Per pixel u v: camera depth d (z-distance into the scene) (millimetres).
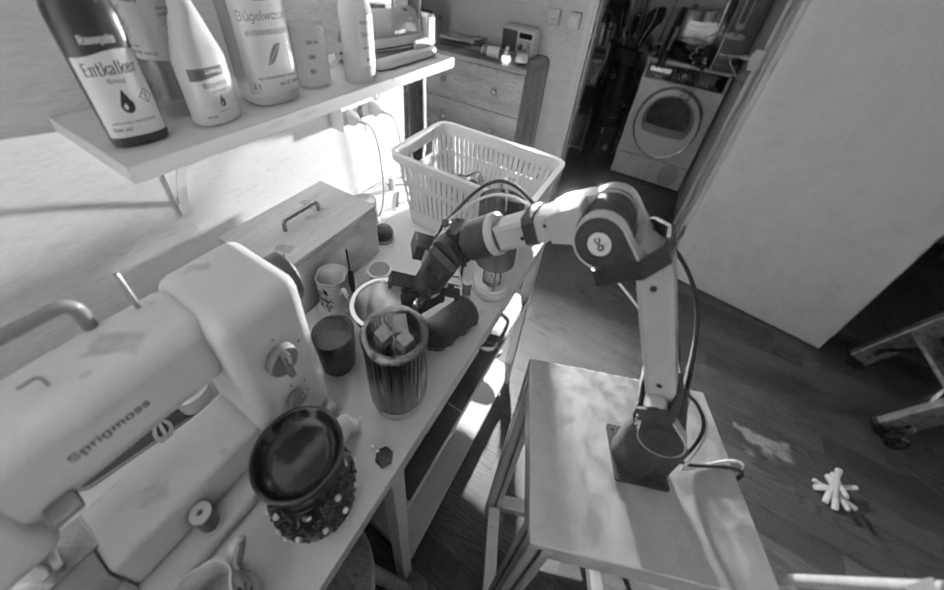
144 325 376
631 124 2963
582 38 1918
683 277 2183
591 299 2035
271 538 499
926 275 2444
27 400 311
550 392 669
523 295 1270
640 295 415
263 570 474
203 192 760
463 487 1287
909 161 1409
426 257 619
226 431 505
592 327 1883
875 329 2028
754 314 2013
